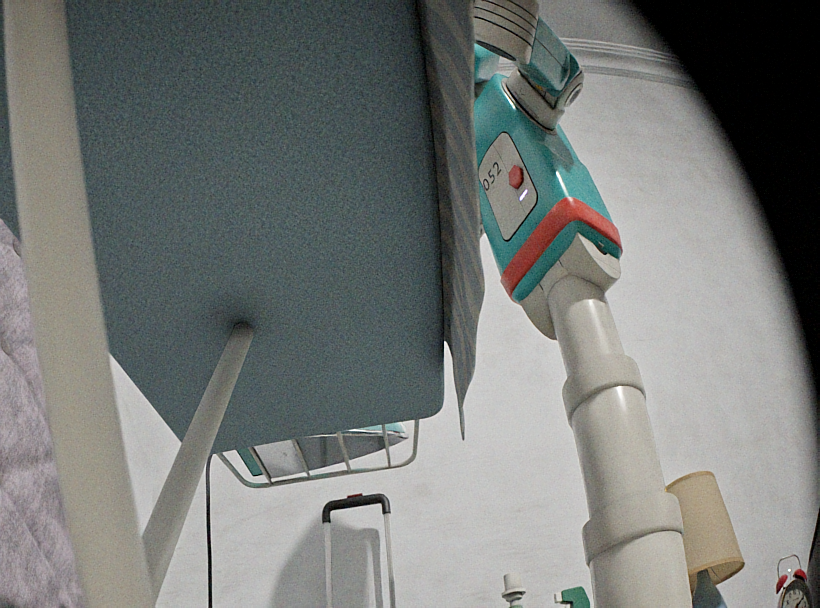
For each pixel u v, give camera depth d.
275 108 0.337
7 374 0.775
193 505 1.550
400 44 0.278
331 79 0.311
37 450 0.828
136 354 0.600
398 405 0.684
